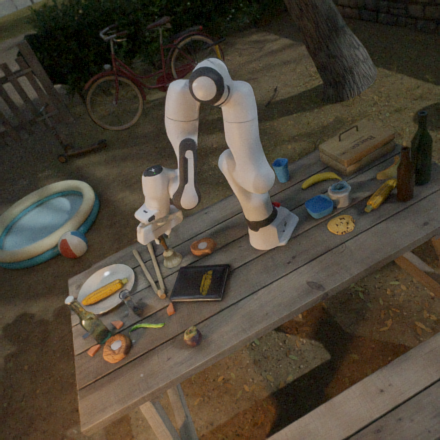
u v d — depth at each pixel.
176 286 1.453
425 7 4.177
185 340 1.240
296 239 1.489
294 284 1.333
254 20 6.432
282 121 3.745
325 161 1.778
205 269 1.476
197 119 1.242
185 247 1.644
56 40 5.308
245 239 1.572
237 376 1.934
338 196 1.509
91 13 5.252
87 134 4.979
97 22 5.369
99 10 5.327
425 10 4.169
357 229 1.437
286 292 1.318
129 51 5.875
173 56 4.497
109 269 1.657
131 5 5.499
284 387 1.826
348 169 1.651
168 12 5.783
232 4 5.964
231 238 1.601
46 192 3.755
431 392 1.235
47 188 3.752
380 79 3.795
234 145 1.235
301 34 3.261
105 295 1.529
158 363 1.256
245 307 1.321
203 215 1.773
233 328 1.273
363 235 1.407
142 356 1.295
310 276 1.339
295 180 1.767
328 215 1.536
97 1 5.419
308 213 1.578
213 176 3.376
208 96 1.100
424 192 1.477
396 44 4.290
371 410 1.246
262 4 6.119
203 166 3.547
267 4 6.128
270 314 1.271
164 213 1.397
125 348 1.313
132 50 5.875
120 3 5.629
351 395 1.298
